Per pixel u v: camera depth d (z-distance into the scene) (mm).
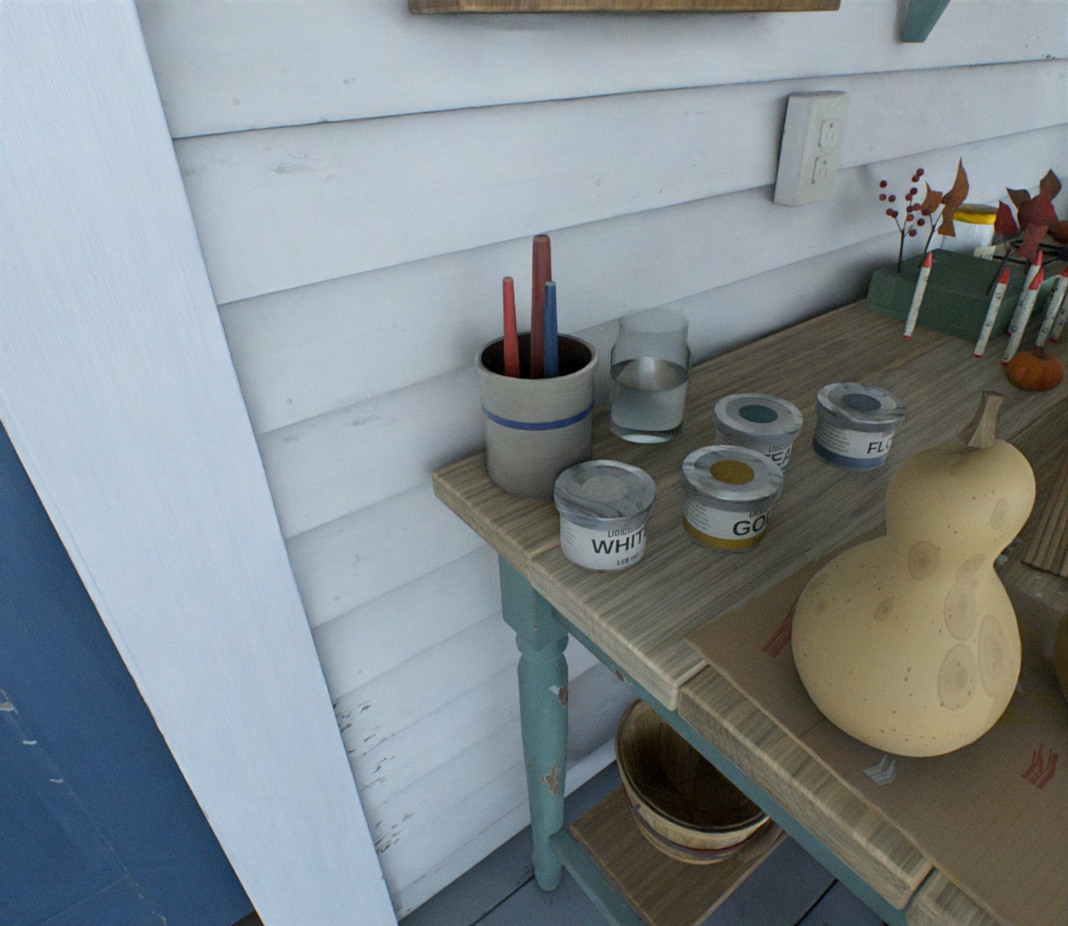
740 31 681
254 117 447
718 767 542
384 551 685
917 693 329
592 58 588
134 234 421
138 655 544
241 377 522
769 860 1061
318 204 504
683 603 483
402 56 493
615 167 658
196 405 490
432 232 565
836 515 565
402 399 628
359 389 583
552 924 991
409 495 682
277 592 601
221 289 481
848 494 589
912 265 949
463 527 737
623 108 642
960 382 765
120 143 397
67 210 395
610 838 908
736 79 696
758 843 813
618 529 482
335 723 716
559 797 891
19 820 713
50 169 382
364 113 488
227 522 543
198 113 427
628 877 865
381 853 894
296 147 483
